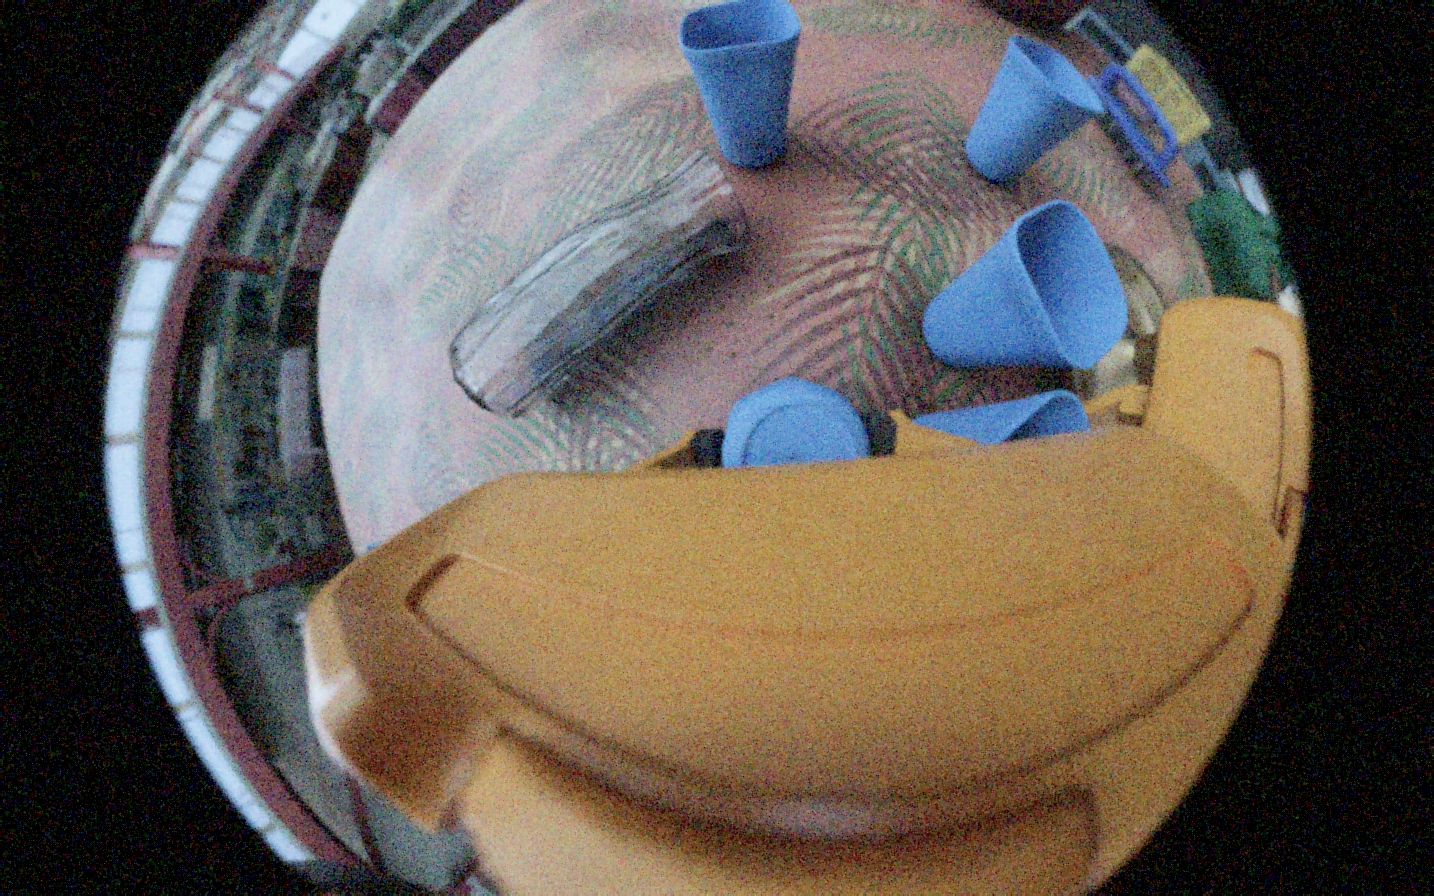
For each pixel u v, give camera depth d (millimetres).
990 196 133
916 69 129
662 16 177
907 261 155
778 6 72
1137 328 89
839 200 162
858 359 167
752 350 182
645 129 189
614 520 51
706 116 177
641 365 199
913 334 158
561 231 211
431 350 261
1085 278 62
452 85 276
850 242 163
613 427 207
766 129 133
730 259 182
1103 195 92
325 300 434
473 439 246
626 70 190
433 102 292
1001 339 89
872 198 156
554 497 63
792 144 165
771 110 117
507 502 65
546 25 217
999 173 117
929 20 109
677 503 52
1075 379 103
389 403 296
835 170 160
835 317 169
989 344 98
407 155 303
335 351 385
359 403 335
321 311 447
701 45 99
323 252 1940
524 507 61
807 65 153
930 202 146
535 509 60
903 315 159
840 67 147
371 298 317
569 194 208
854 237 162
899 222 154
